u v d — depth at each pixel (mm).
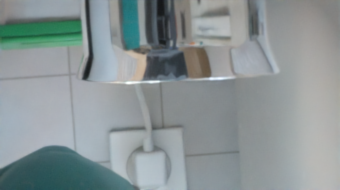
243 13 383
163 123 951
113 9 381
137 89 915
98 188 120
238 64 377
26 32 529
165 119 951
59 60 934
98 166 125
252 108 817
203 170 961
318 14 603
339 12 561
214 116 956
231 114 957
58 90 937
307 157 657
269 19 732
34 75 933
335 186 598
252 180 839
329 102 596
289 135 701
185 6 371
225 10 377
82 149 946
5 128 936
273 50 728
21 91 933
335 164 594
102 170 124
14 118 935
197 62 371
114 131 947
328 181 612
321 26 599
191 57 372
